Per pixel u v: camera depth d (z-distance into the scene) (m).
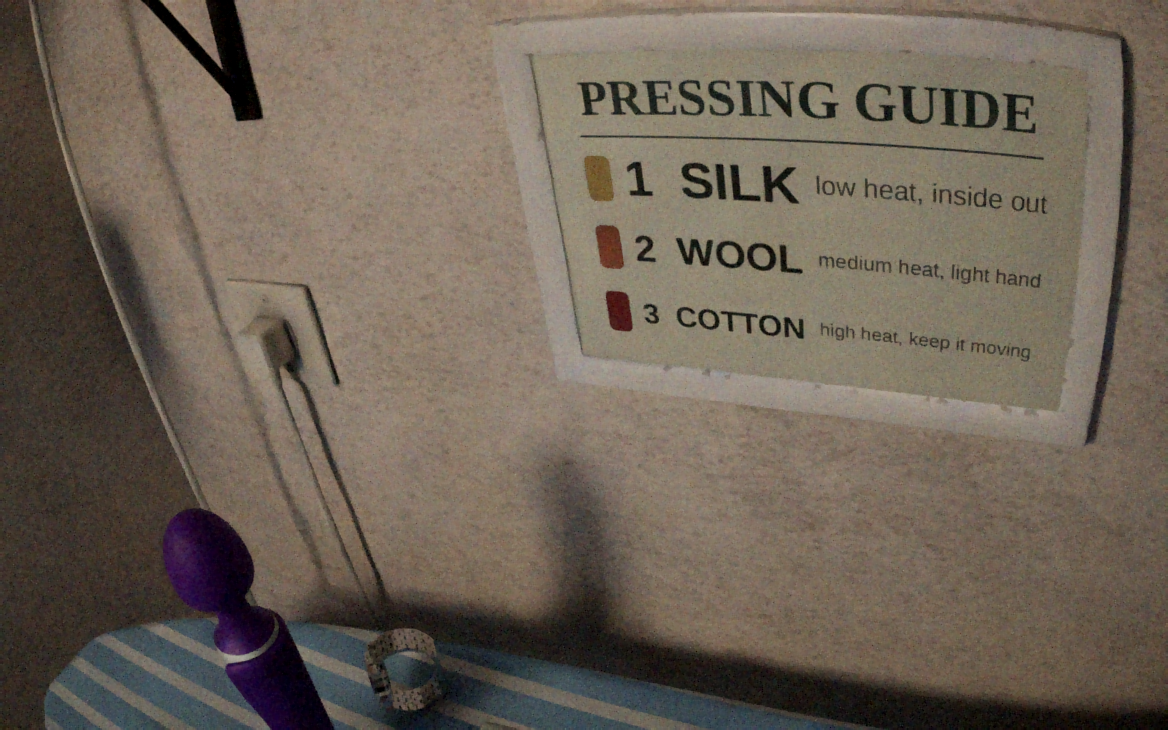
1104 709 0.500
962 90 0.350
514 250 0.520
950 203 0.380
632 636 0.667
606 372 0.517
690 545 0.586
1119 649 0.470
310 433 0.710
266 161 0.570
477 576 0.713
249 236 0.617
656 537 0.596
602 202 0.464
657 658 0.669
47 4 0.589
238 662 0.413
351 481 0.720
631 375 0.510
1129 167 0.336
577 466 0.593
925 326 0.419
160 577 0.819
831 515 0.520
